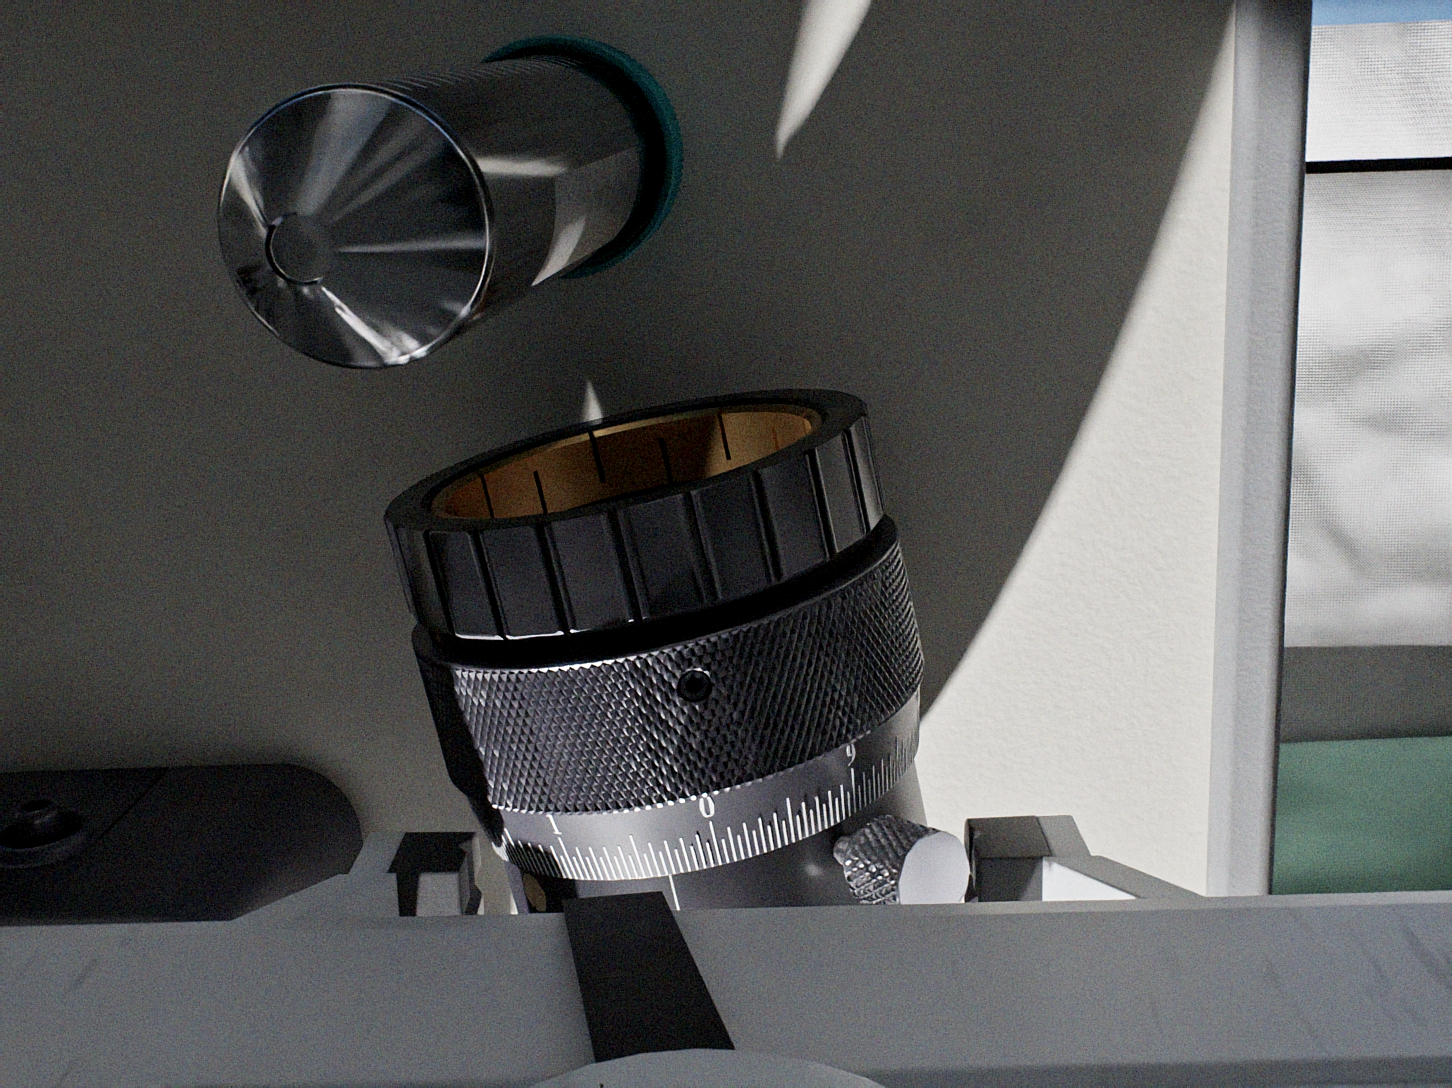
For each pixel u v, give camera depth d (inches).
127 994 7.29
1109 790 11.40
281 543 11.65
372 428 11.35
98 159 11.08
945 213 10.51
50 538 11.85
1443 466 21.15
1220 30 10.03
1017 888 9.28
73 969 7.52
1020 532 11.00
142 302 11.30
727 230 10.70
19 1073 6.73
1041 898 9.29
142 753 12.23
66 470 11.70
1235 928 7.56
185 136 10.96
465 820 12.05
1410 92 20.11
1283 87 9.78
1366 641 21.86
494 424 11.23
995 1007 6.98
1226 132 10.18
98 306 11.35
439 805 12.05
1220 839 11.08
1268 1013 6.88
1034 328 10.63
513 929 7.75
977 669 11.29
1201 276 10.43
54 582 11.94
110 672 12.08
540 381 11.12
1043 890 9.25
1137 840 11.47
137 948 7.68
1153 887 8.72
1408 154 20.60
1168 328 10.53
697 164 10.62
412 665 11.78
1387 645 21.84
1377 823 21.40
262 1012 7.12
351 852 11.71
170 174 11.04
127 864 10.59
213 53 10.80
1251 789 10.95
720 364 10.94
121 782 11.77
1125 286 10.50
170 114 10.94
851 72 10.35
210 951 7.64
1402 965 7.21
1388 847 21.37
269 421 11.42
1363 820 21.42
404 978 7.35
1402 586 21.61
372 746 11.99
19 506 11.82
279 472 11.51
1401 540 21.46
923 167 10.45
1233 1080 6.56
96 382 11.50
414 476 11.40
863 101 10.39
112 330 11.38
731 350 10.91
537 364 11.09
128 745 12.22
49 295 11.37
